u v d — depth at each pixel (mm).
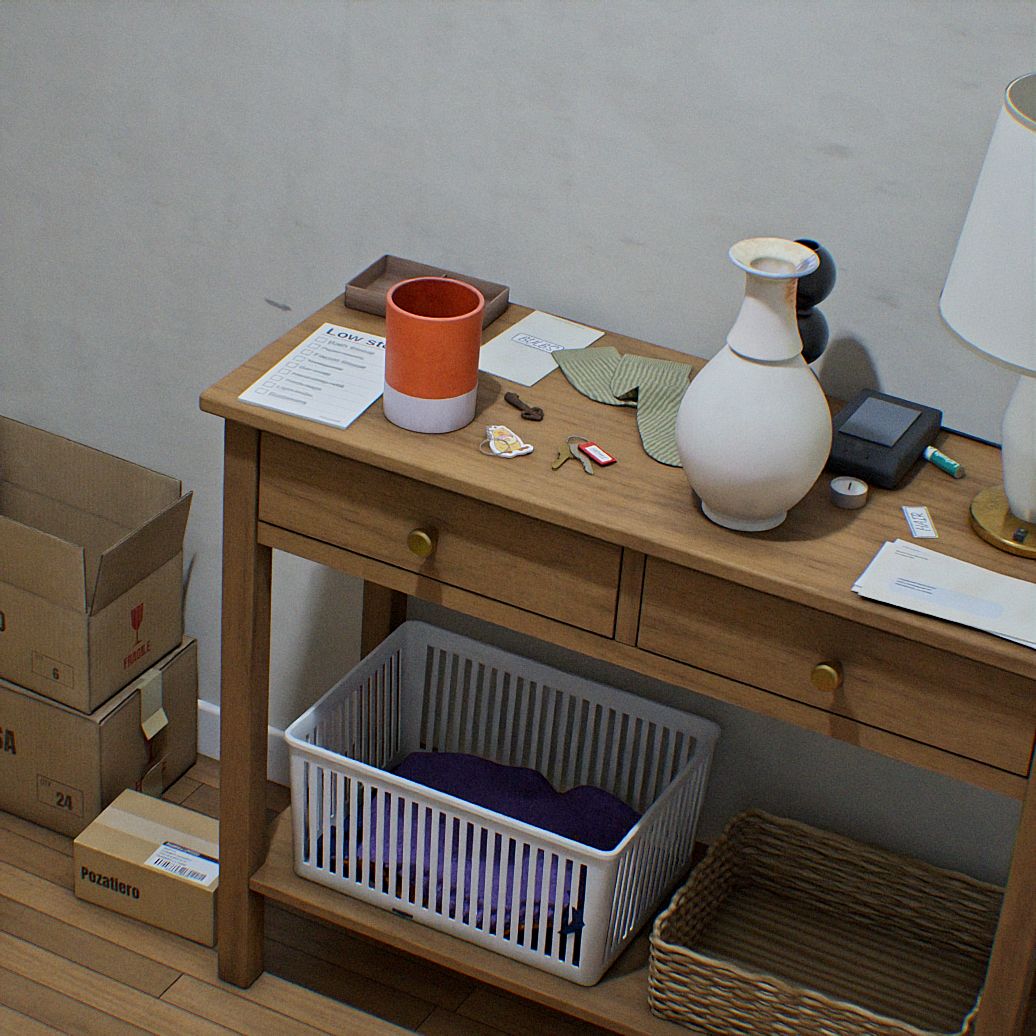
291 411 2897
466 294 2888
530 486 2801
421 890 3161
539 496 2785
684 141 2998
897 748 2728
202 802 3647
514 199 3134
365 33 3132
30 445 3587
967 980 3148
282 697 3635
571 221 3111
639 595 2799
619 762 3412
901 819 3246
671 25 2944
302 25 3168
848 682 2720
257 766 3175
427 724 3426
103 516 3572
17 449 3602
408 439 2869
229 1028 3264
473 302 2882
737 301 3053
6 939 3374
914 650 2667
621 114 3020
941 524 2789
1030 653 2590
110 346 3517
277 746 3665
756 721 3286
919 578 2683
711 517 2764
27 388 3618
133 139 3357
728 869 3242
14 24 3368
